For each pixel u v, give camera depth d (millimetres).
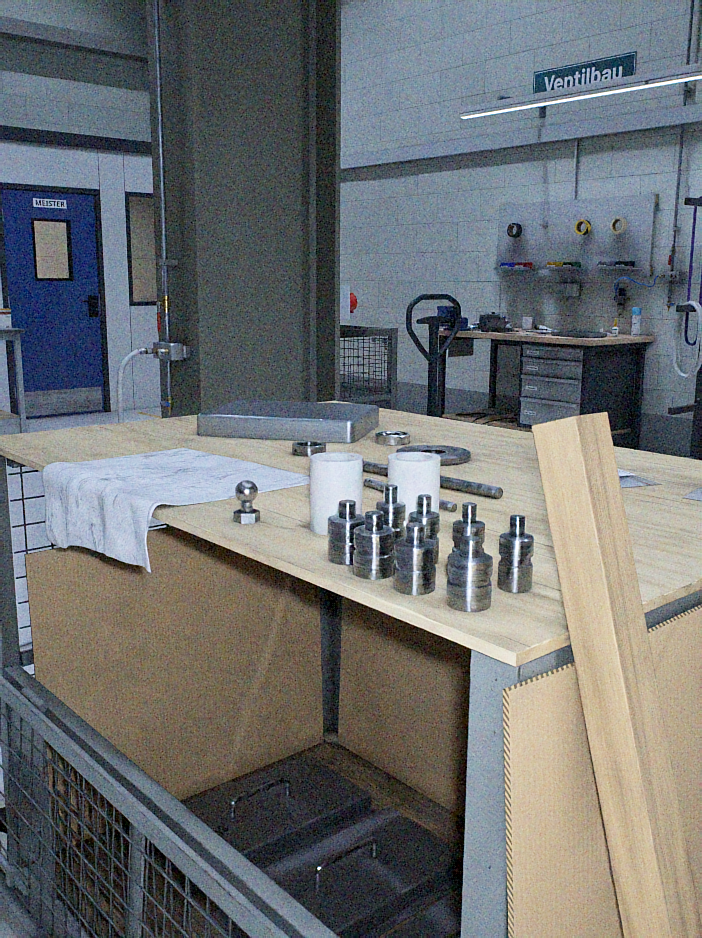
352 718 2198
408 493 1016
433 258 8019
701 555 958
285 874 1689
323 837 1868
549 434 737
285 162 3547
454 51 7535
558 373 6312
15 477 5824
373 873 1694
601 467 729
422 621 781
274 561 942
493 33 7210
